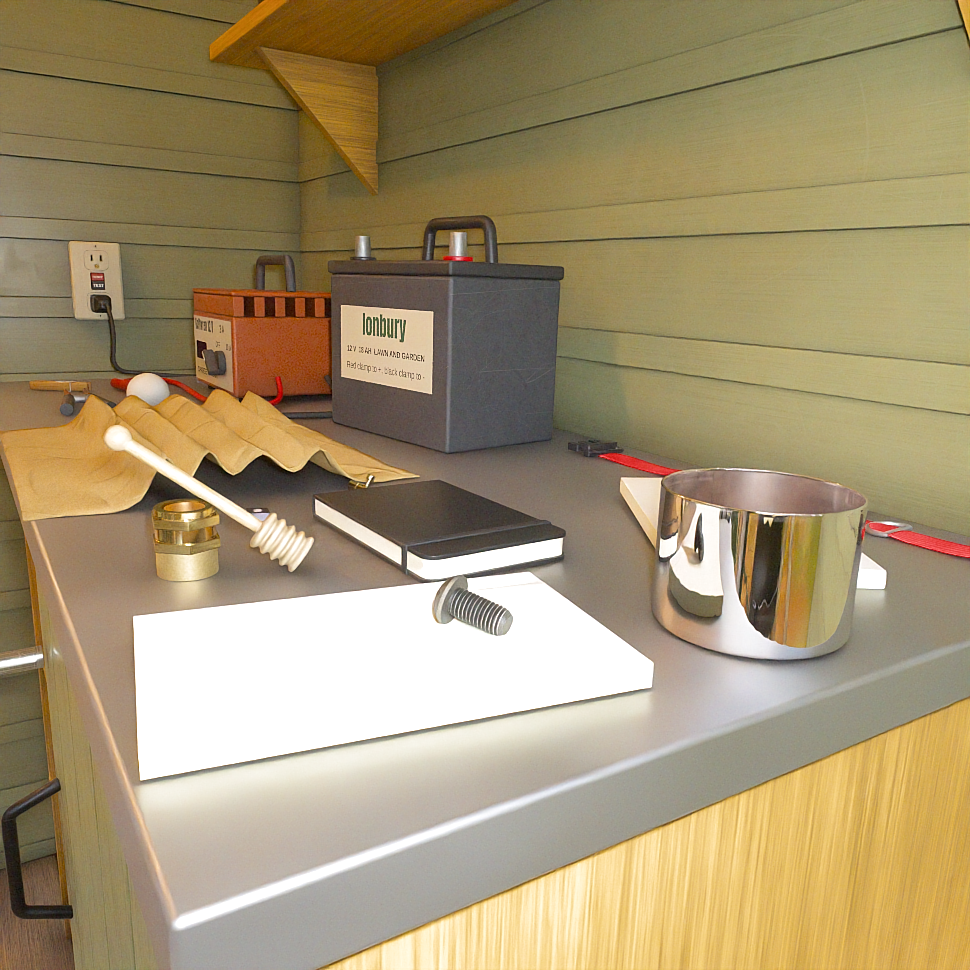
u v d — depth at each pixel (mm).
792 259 625
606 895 287
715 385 700
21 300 1263
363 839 222
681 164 708
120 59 1267
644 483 575
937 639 365
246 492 576
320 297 991
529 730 280
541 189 874
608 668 302
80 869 540
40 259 1268
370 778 250
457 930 253
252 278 1440
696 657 340
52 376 1307
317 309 991
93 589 391
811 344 618
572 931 281
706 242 693
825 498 384
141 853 220
